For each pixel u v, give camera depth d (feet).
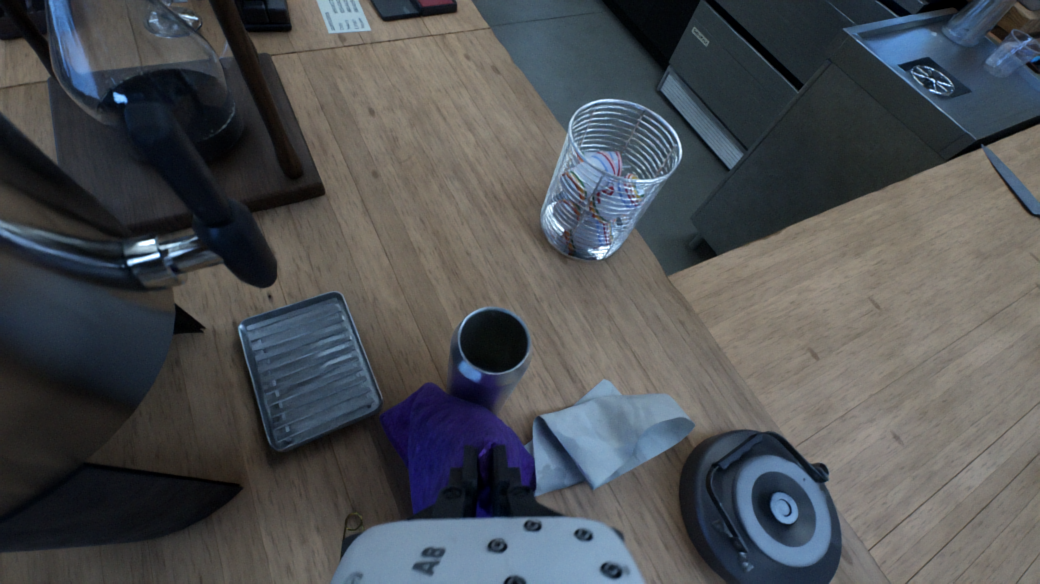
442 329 1.638
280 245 1.687
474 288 1.742
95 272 0.644
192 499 1.084
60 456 0.664
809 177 4.206
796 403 1.932
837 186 4.015
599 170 1.414
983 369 2.202
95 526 0.875
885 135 3.573
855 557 1.504
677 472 1.535
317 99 2.079
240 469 1.317
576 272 1.862
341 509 1.312
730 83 6.267
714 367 1.759
